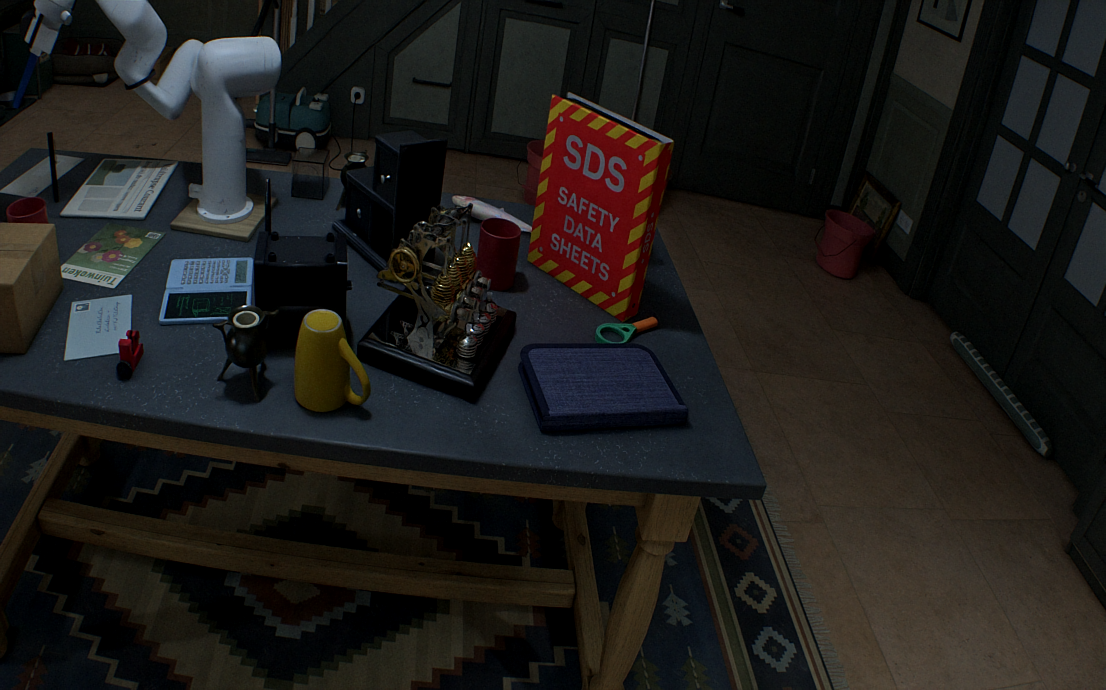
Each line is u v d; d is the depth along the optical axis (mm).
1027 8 3156
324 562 1621
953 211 3737
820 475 2492
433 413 1067
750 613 1925
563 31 4016
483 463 1010
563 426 1088
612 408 1114
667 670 1731
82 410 905
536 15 3955
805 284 3794
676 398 1171
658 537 1209
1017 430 3036
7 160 3171
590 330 1343
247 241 1349
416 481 1142
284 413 994
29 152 1491
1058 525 2499
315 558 1624
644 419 1133
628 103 4247
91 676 1337
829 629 1925
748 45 4138
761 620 1910
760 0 4017
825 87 4293
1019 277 3225
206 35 4744
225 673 1455
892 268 4180
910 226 4030
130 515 1566
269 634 1568
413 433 1022
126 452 1883
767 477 2429
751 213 4488
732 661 1783
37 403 892
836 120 4389
